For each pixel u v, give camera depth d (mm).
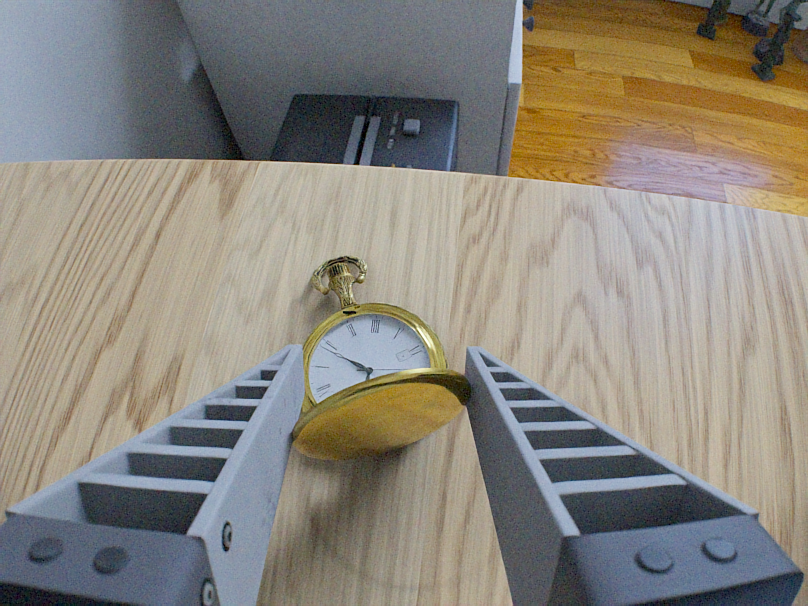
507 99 704
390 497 150
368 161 602
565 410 103
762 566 54
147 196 202
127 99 586
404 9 590
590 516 74
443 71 672
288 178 202
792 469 147
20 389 167
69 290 184
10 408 164
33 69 420
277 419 106
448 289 179
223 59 683
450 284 180
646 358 166
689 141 1165
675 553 58
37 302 183
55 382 168
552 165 1137
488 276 180
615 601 51
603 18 1379
